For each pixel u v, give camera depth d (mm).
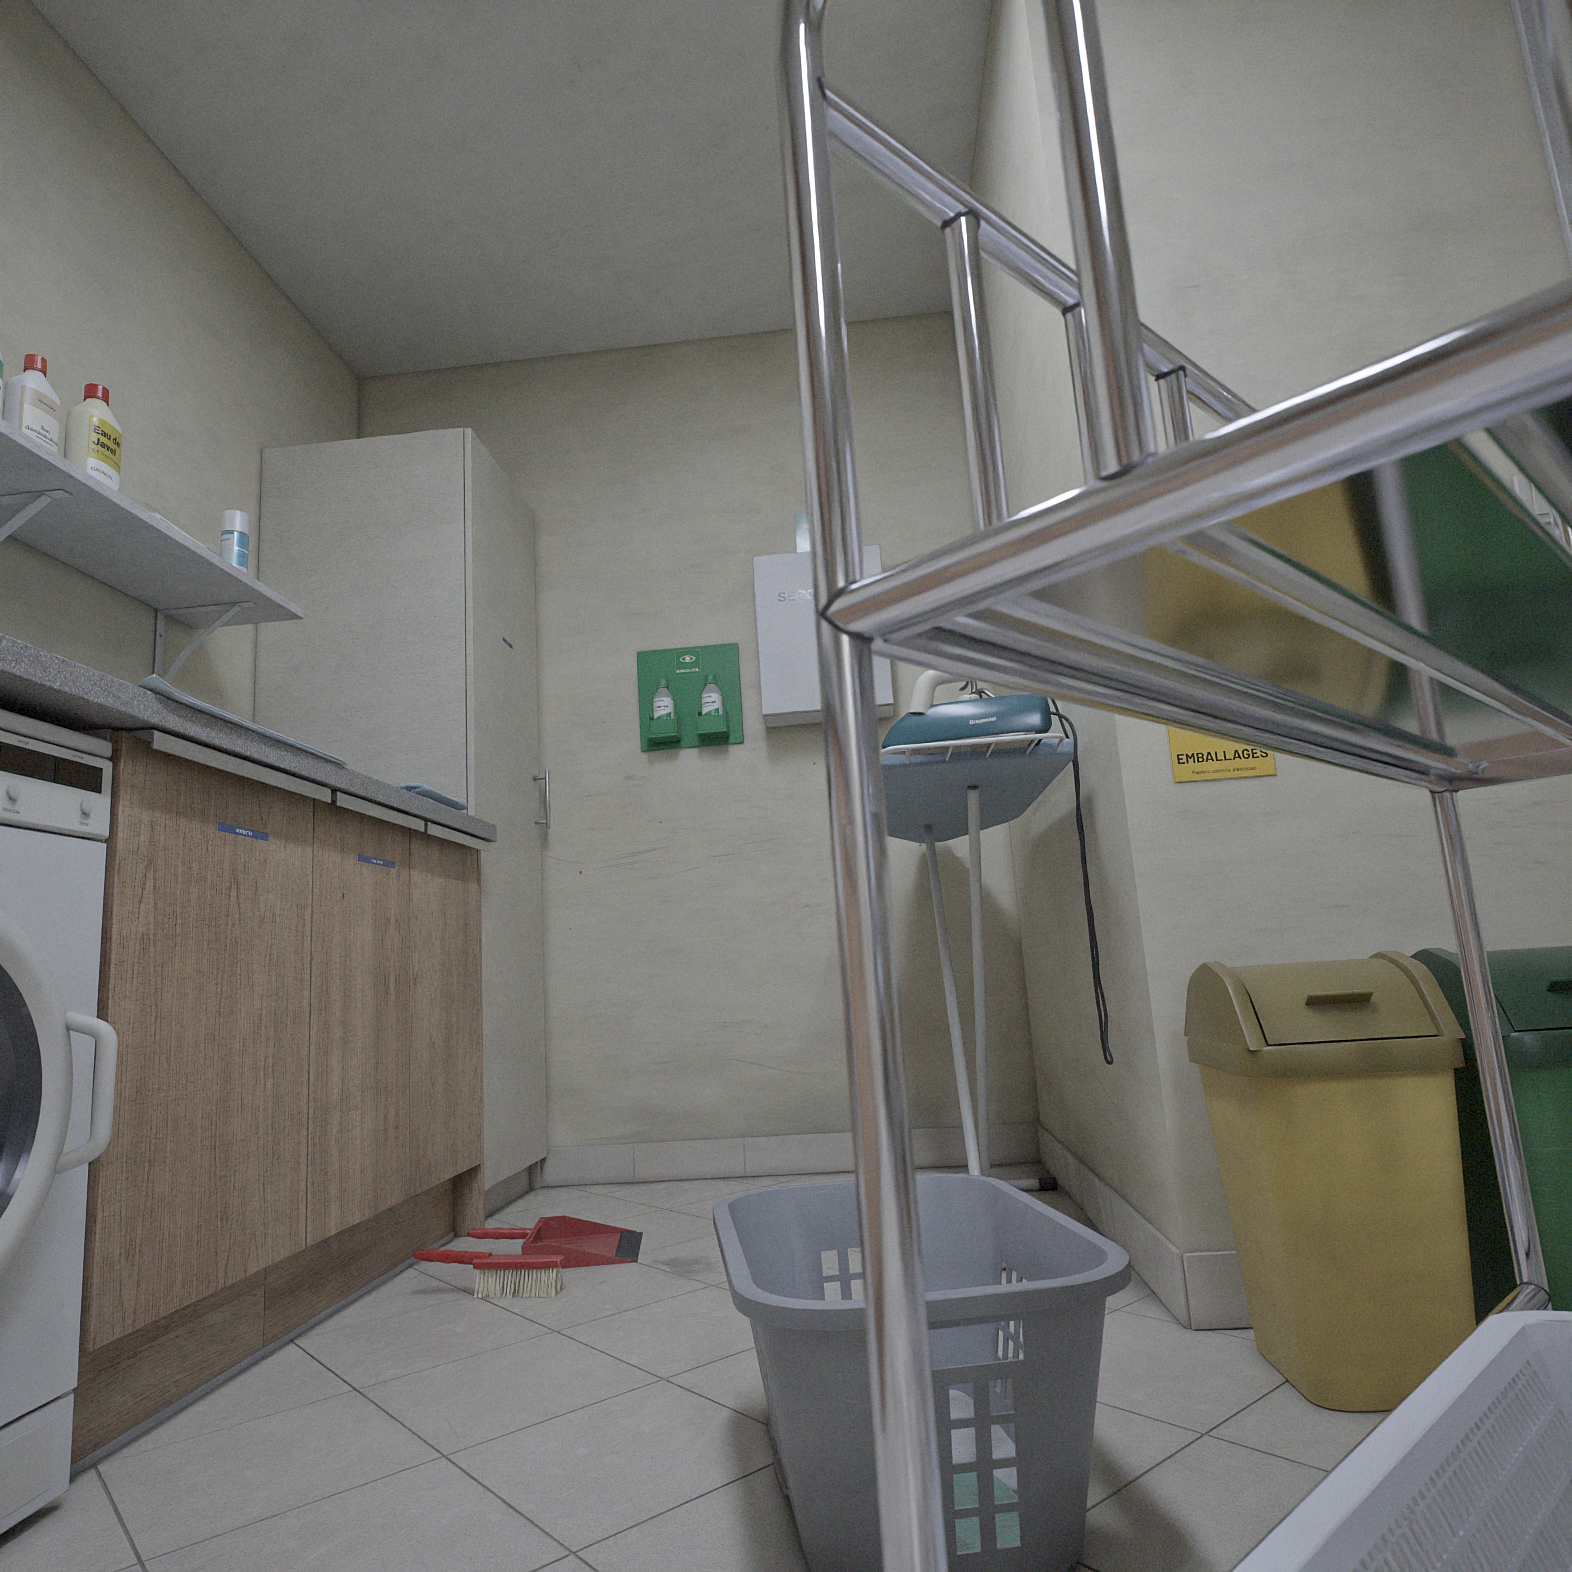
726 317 3137
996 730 1651
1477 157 1713
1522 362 224
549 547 3156
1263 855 1549
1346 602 416
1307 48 1776
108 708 1218
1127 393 294
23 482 1693
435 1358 1524
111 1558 1015
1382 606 429
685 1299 1732
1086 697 479
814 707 2836
